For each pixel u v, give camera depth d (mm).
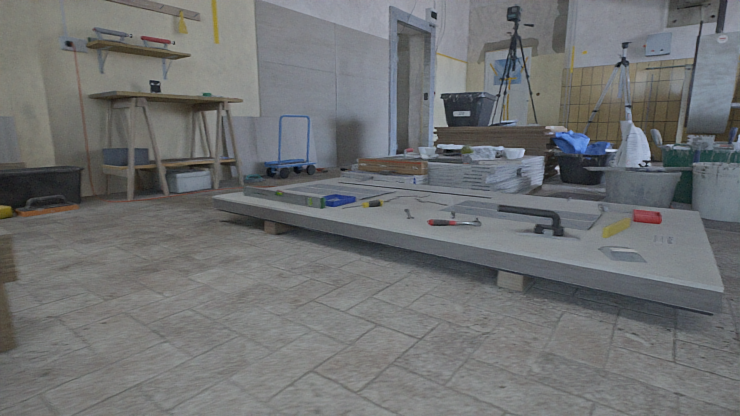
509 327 1003
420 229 1432
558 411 705
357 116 5483
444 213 1703
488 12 7734
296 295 1201
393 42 5917
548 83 7281
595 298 1171
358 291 1229
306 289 1246
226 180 3914
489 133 4004
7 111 2585
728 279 1314
